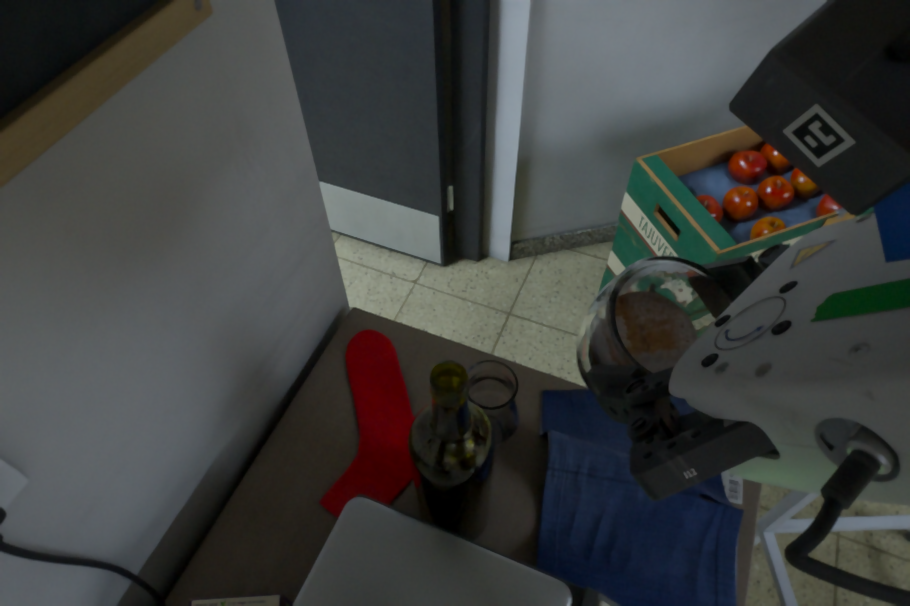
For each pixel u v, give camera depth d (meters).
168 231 0.507
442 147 1.569
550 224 1.860
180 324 0.557
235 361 0.660
